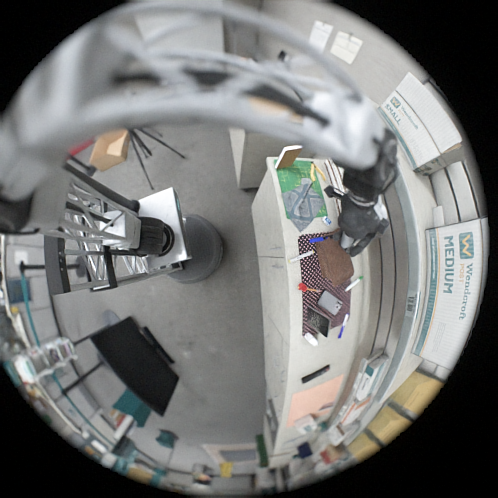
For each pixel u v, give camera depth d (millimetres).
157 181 1505
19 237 739
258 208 1061
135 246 398
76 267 1295
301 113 81
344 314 515
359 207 182
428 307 89
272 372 861
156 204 626
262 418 1117
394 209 328
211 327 1330
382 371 231
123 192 1500
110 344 804
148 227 454
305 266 544
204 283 1381
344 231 239
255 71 67
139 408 885
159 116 63
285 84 79
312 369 485
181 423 1089
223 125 97
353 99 55
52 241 190
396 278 332
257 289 1371
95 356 1235
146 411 950
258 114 51
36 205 72
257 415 1132
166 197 629
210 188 1485
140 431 953
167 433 977
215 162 1521
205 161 1524
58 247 191
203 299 1364
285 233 562
